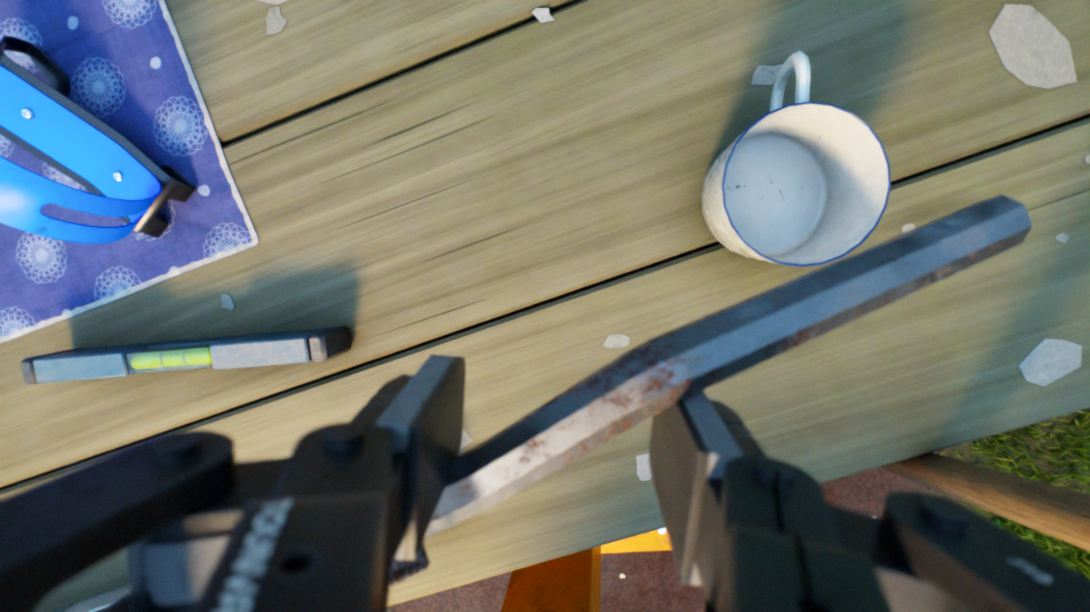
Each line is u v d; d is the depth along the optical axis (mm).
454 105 390
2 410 446
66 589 458
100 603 431
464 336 405
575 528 412
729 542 54
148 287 424
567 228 391
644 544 1157
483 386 408
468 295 402
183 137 408
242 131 407
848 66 364
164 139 410
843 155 331
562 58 380
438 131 392
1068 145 356
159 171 394
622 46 375
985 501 309
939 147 364
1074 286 365
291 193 407
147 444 68
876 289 106
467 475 107
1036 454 1133
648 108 378
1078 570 1150
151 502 58
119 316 429
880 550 67
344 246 407
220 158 408
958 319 373
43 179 305
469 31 383
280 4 393
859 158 315
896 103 363
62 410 442
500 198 393
